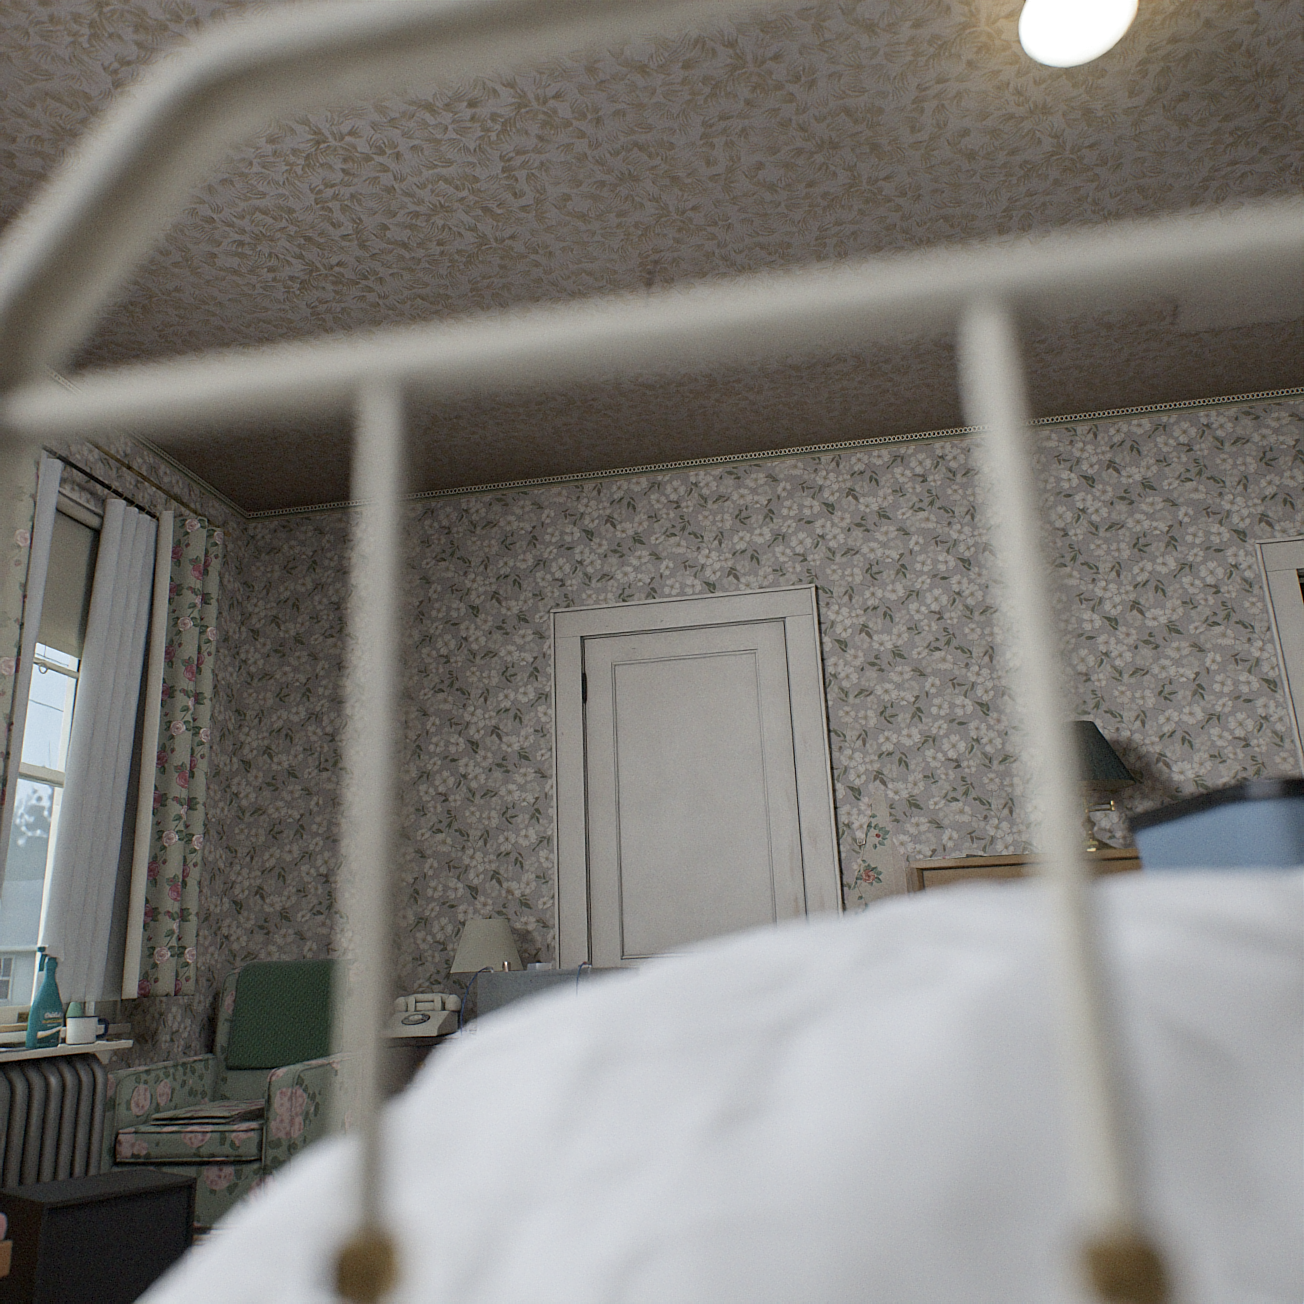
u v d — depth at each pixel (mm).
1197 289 293
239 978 3973
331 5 355
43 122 2567
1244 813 988
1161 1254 227
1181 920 466
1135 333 3620
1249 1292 342
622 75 2500
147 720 3584
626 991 510
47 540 3280
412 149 2696
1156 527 3962
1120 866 3285
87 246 356
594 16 348
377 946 281
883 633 4044
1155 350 3727
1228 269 287
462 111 2585
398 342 326
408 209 2904
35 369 358
